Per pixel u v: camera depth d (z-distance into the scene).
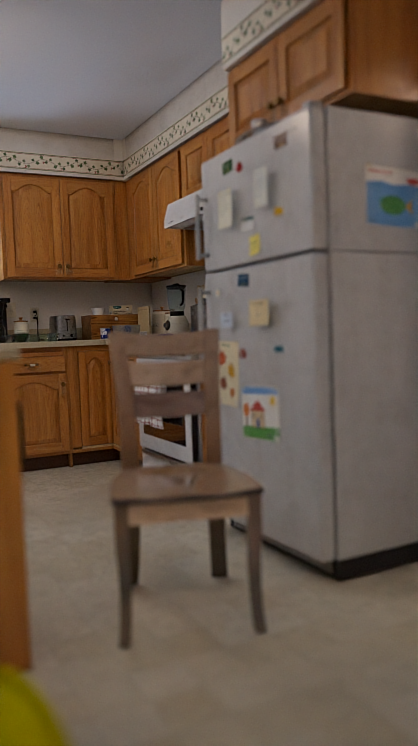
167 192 4.362
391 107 2.504
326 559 2.324
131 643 1.970
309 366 2.305
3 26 3.142
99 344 4.687
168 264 4.415
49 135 4.773
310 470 2.339
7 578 1.794
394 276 2.416
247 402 2.704
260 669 1.791
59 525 3.242
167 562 2.659
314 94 2.430
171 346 2.442
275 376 2.505
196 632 2.027
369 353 2.376
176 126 4.151
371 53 2.301
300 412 2.372
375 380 2.394
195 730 1.527
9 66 3.603
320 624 2.051
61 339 4.859
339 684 1.701
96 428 4.743
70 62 3.580
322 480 2.301
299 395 2.371
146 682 1.746
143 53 3.500
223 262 2.814
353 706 1.600
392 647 1.887
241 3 2.827
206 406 2.381
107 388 4.767
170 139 4.242
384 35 2.324
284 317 2.426
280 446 2.504
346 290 2.316
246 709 1.604
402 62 2.367
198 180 3.959
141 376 2.381
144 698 1.669
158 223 4.544
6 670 1.028
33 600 2.322
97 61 3.580
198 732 1.519
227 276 2.791
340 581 2.393
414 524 2.512
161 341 2.445
